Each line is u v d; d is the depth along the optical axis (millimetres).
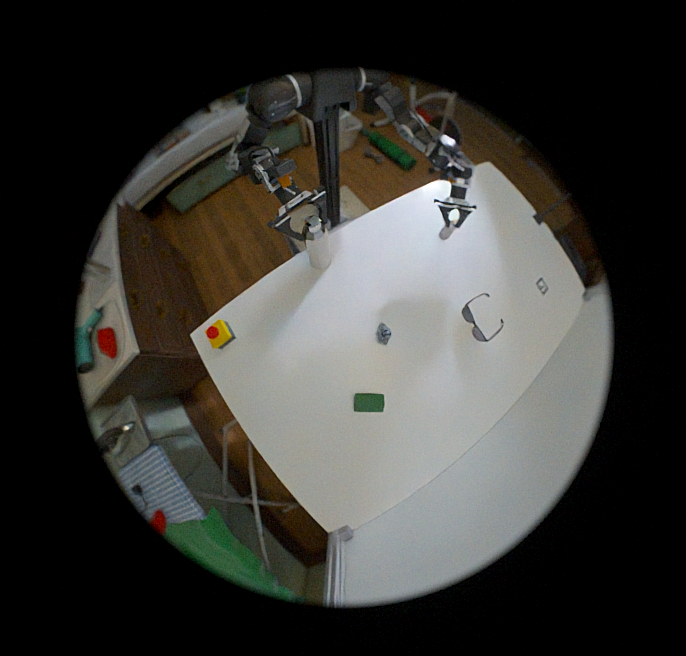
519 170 1708
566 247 1064
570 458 287
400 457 605
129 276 658
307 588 847
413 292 672
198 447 1109
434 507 477
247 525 987
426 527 424
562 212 1650
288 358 642
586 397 367
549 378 570
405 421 620
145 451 487
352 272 678
